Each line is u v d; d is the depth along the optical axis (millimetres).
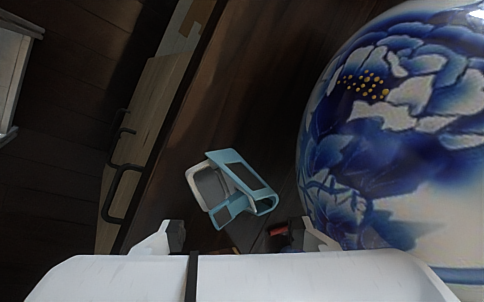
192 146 247
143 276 117
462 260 122
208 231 291
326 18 266
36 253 1059
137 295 107
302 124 194
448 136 114
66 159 995
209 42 221
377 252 127
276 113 279
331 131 157
